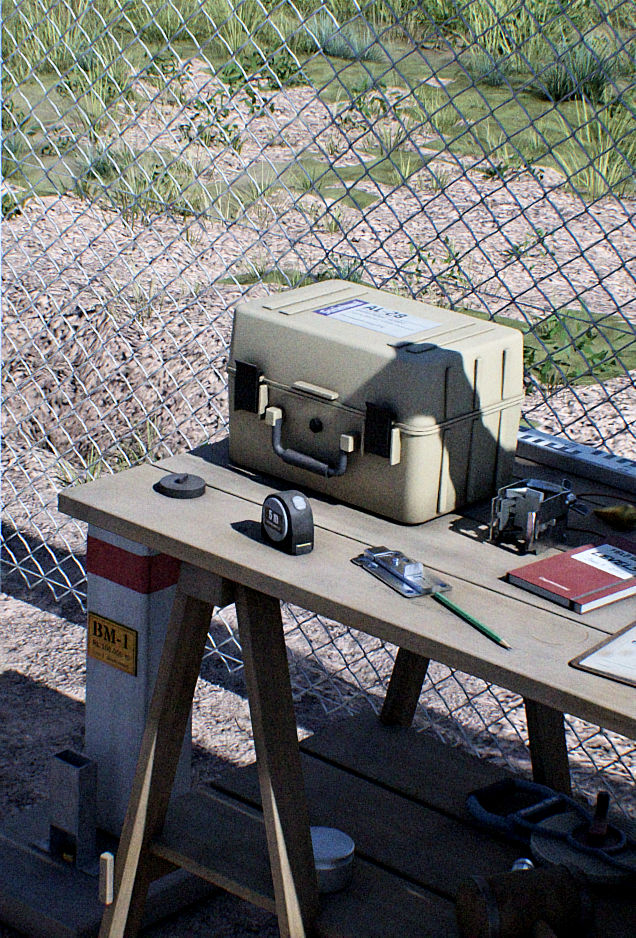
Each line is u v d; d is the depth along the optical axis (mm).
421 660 3630
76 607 4768
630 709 2651
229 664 4556
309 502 3175
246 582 2981
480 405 3126
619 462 3286
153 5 9977
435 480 3100
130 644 3677
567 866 3108
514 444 3208
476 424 3125
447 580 2957
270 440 3225
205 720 4339
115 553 3655
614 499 3229
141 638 3665
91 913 3615
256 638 3048
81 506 3150
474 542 3071
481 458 3161
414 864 3280
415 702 3679
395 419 3068
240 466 3287
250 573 2973
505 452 3198
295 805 3111
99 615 3713
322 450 3167
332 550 3029
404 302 3267
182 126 8402
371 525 3110
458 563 3006
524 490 3063
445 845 3331
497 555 3035
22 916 3645
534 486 3097
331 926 3127
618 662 2747
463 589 2933
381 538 3071
